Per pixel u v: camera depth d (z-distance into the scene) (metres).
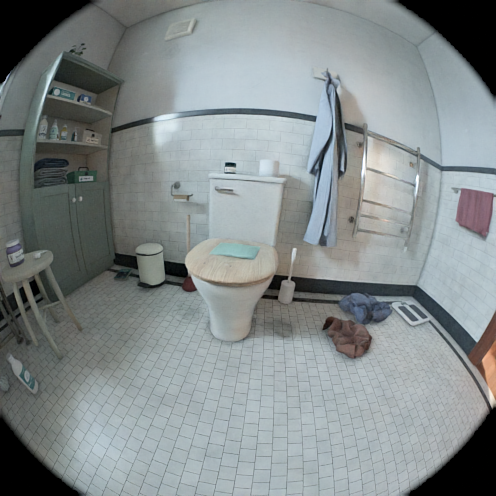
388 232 1.103
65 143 0.661
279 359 0.738
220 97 0.947
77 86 0.611
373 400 0.452
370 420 0.366
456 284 0.706
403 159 0.898
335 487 0.141
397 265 1.172
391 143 0.874
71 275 0.921
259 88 0.899
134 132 1.064
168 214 1.260
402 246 1.116
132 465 0.188
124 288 1.146
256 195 0.955
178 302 1.098
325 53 0.697
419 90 0.600
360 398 0.481
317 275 1.284
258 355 0.760
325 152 0.903
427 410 0.273
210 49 0.781
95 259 1.181
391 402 0.409
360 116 0.865
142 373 0.569
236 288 0.600
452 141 0.591
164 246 1.350
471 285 0.545
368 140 0.912
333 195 0.926
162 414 0.420
